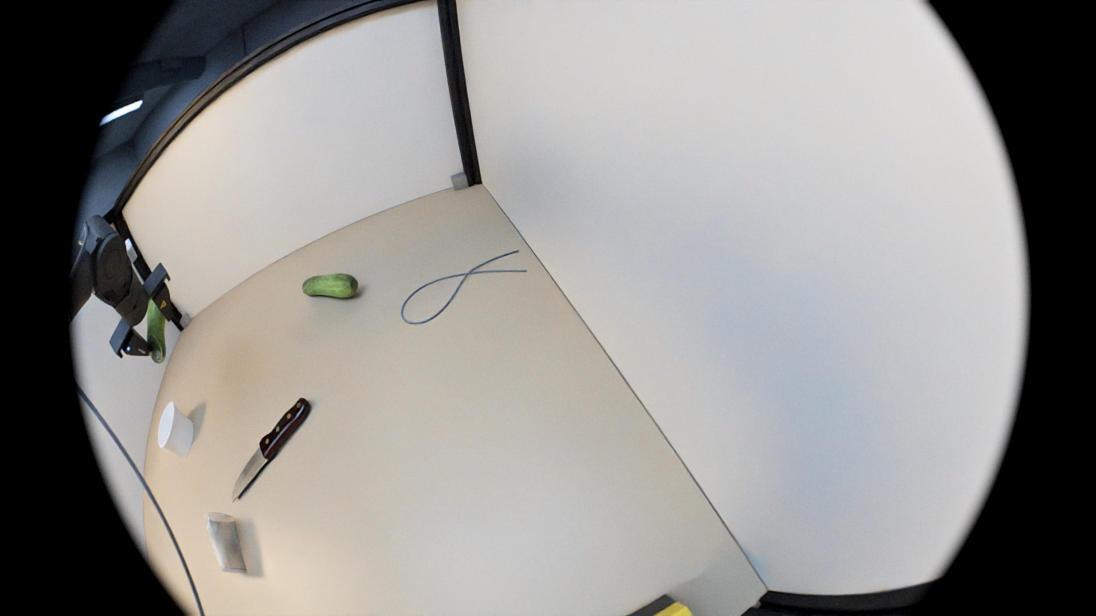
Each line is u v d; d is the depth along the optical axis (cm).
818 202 7.2
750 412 13.8
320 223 59.4
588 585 15.6
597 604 14.1
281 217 51.3
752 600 10.5
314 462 22.4
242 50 83.2
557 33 17.1
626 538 18.6
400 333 36.8
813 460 9.1
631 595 14.3
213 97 17.7
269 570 9.6
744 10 5.2
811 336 9.1
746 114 8.5
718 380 16.3
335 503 19.4
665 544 17.5
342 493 20.5
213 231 38.1
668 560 16.3
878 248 5.1
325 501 19.3
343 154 52.0
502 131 40.6
